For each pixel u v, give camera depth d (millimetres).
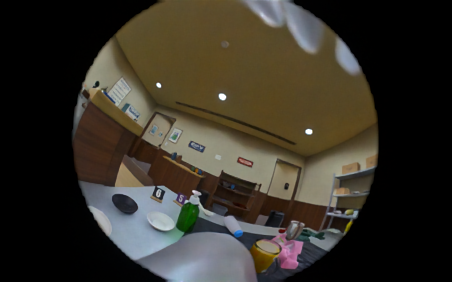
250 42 750
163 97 2675
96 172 107
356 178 554
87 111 63
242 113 2098
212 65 1242
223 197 2177
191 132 2825
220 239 87
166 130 4503
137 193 261
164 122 4156
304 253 110
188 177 1989
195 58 1177
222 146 2677
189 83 1777
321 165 1723
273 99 1413
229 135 2800
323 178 1485
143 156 3047
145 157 3170
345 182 798
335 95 696
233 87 1534
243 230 348
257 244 149
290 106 1358
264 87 1289
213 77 1468
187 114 3071
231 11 420
